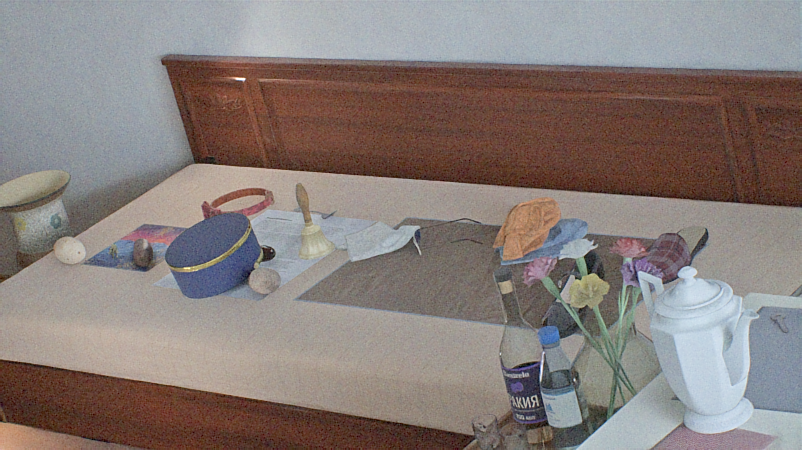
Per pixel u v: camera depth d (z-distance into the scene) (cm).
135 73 573.9
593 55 476.8
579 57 479.5
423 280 460.3
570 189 491.1
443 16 498.7
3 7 595.7
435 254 471.0
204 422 474.8
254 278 469.4
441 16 499.1
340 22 519.6
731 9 449.4
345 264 477.8
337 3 517.5
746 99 449.7
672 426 309.4
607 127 476.6
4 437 448.1
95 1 571.1
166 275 496.8
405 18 506.2
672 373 302.8
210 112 554.6
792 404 306.8
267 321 460.5
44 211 561.9
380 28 512.5
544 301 437.2
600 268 433.9
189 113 558.6
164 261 504.8
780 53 446.7
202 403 472.3
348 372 435.0
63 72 592.1
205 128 558.5
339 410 441.5
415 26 505.4
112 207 604.9
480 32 494.0
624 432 311.1
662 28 462.2
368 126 521.8
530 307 436.2
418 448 435.0
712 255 437.9
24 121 612.3
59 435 442.7
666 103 463.5
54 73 594.7
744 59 452.8
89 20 575.9
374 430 440.9
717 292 300.3
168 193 544.3
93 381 493.7
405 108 511.7
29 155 617.8
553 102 482.9
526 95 486.1
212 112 554.1
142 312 480.8
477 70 491.7
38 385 508.0
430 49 505.6
